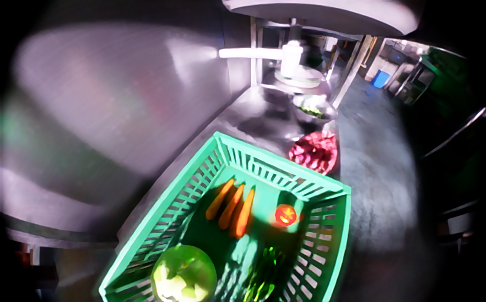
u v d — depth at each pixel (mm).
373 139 624
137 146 299
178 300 103
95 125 172
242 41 525
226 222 261
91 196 187
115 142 231
